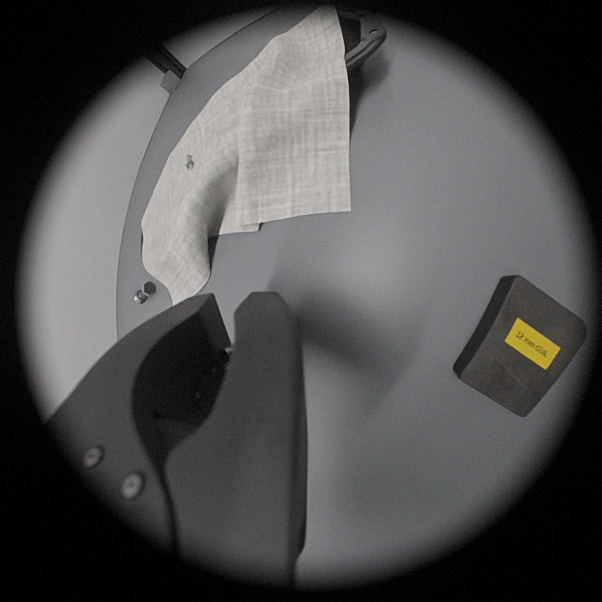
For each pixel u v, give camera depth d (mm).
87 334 343
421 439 105
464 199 88
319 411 139
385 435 117
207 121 141
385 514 114
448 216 94
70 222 237
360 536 126
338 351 130
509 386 67
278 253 145
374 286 118
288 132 109
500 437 78
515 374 66
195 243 150
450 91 76
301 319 140
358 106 108
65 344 286
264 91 88
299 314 141
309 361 140
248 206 139
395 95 94
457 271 95
